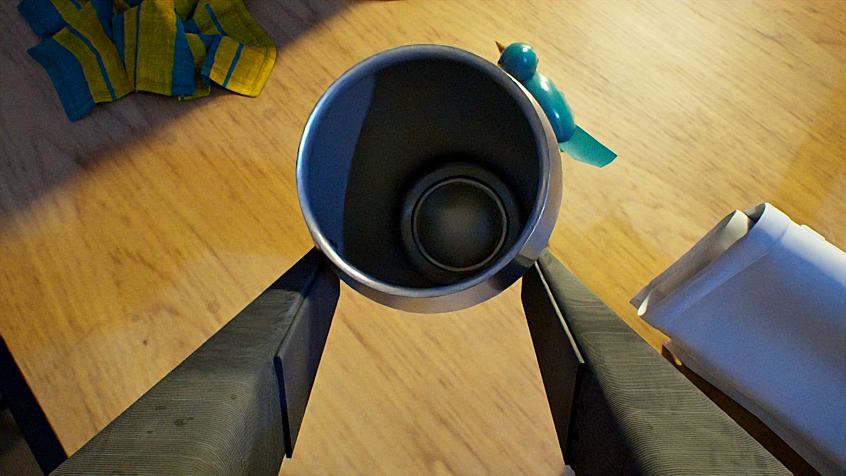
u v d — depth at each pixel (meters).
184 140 0.442
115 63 0.469
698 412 0.079
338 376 0.365
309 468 0.344
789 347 0.275
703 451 0.071
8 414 1.085
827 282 0.244
